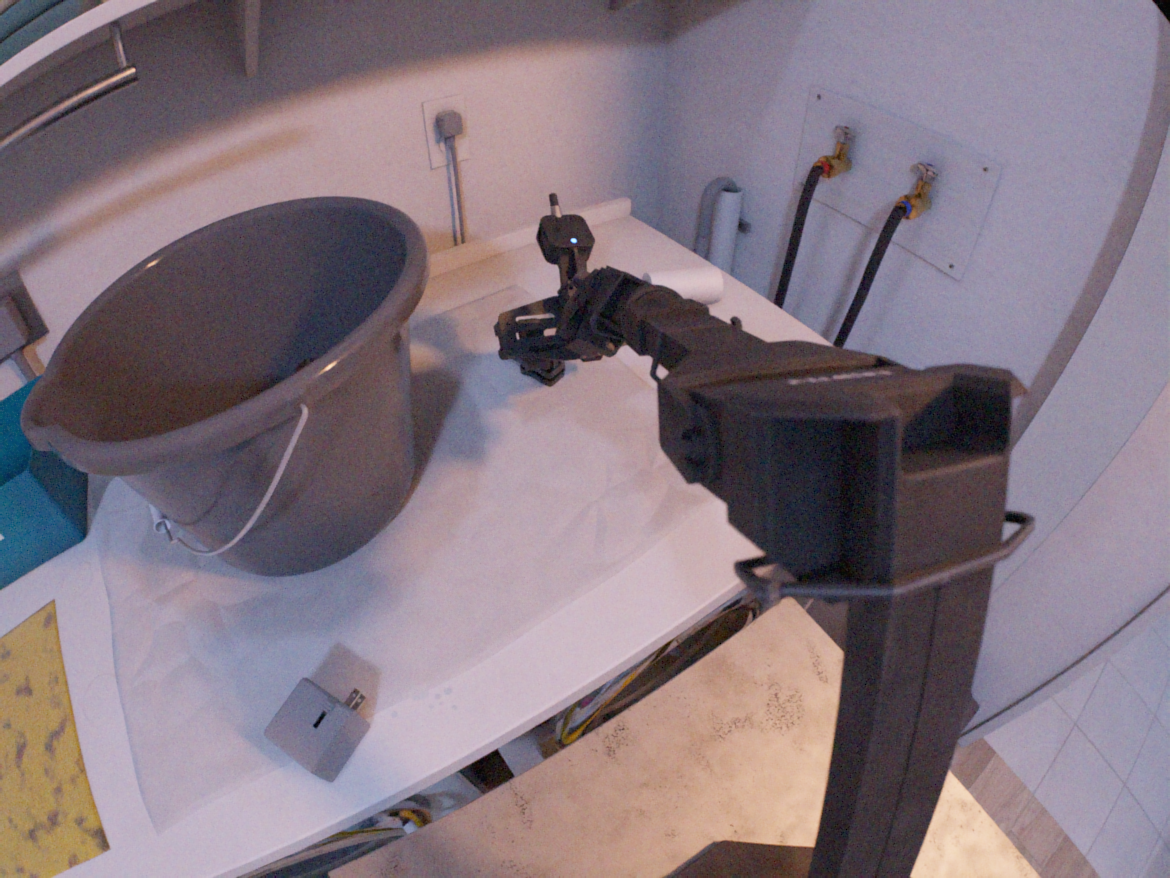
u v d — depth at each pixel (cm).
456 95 76.8
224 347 54.0
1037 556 83.8
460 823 38.6
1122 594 68.1
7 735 34.6
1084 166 42.9
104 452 27.2
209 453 28.8
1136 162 36.4
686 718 44.2
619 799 39.9
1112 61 31.9
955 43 48.6
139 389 45.3
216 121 59.4
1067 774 103.6
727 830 37.8
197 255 47.6
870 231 75.5
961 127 54.8
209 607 46.9
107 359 41.1
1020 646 92.6
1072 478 57.2
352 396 37.1
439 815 89.5
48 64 29.7
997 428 12.9
